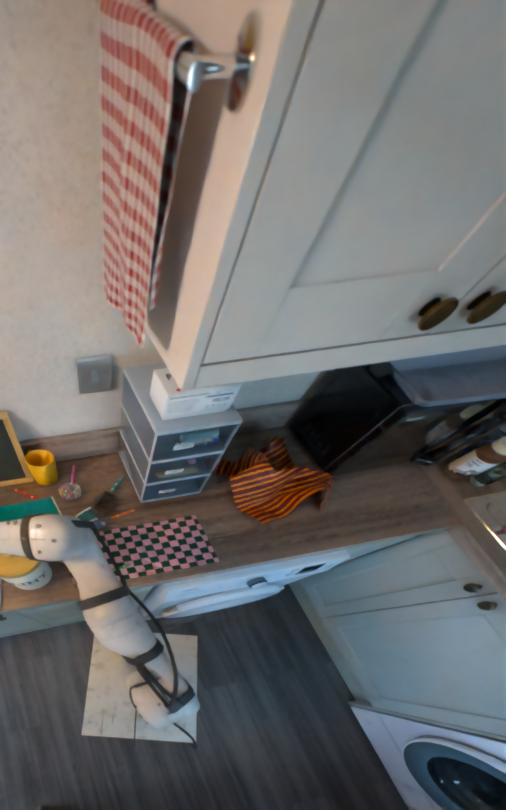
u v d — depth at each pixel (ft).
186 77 0.660
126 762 4.643
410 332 1.353
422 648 3.513
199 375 1.354
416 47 0.644
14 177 1.212
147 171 0.885
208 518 2.725
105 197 1.168
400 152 0.794
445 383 2.152
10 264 1.471
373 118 0.722
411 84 0.690
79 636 5.291
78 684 5.021
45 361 1.984
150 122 0.807
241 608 5.487
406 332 1.349
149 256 1.031
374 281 1.100
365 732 4.746
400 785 4.417
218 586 2.888
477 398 2.045
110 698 2.516
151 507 2.759
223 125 0.778
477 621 2.918
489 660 2.928
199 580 2.759
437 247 1.039
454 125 0.766
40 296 1.625
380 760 4.681
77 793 4.501
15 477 2.760
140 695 1.581
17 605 2.436
